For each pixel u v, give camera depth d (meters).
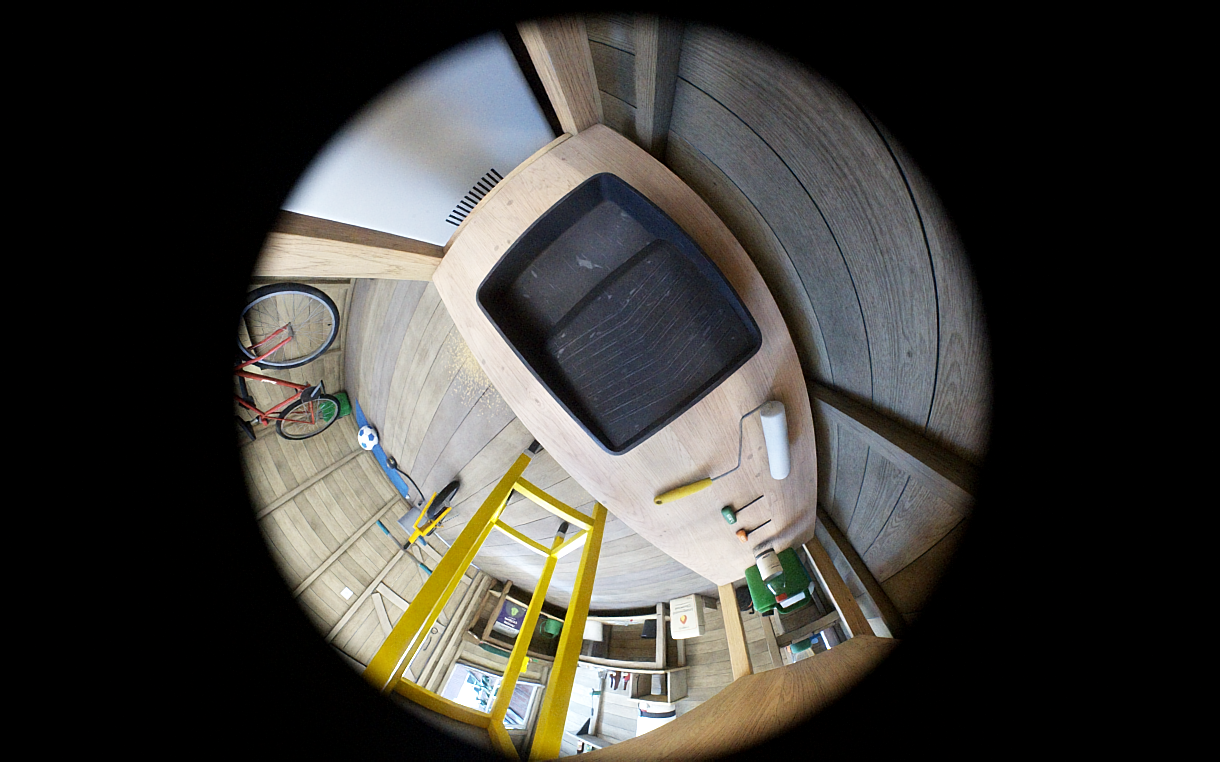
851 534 0.271
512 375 0.348
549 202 0.242
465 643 0.620
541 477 0.738
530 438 0.683
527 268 0.283
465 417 0.705
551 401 0.355
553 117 0.249
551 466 0.712
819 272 0.183
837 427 0.316
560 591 1.293
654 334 0.265
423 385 0.687
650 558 0.880
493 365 0.346
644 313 0.261
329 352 0.586
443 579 0.168
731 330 0.242
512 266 0.254
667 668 0.605
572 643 0.183
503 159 0.247
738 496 0.387
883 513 0.140
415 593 0.688
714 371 0.258
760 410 0.310
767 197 0.166
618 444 0.306
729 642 0.307
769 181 0.136
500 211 0.248
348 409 0.938
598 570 0.987
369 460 1.079
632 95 0.112
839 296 0.169
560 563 1.011
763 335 0.280
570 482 0.727
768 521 0.403
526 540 0.626
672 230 0.205
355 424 1.034
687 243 0.206
